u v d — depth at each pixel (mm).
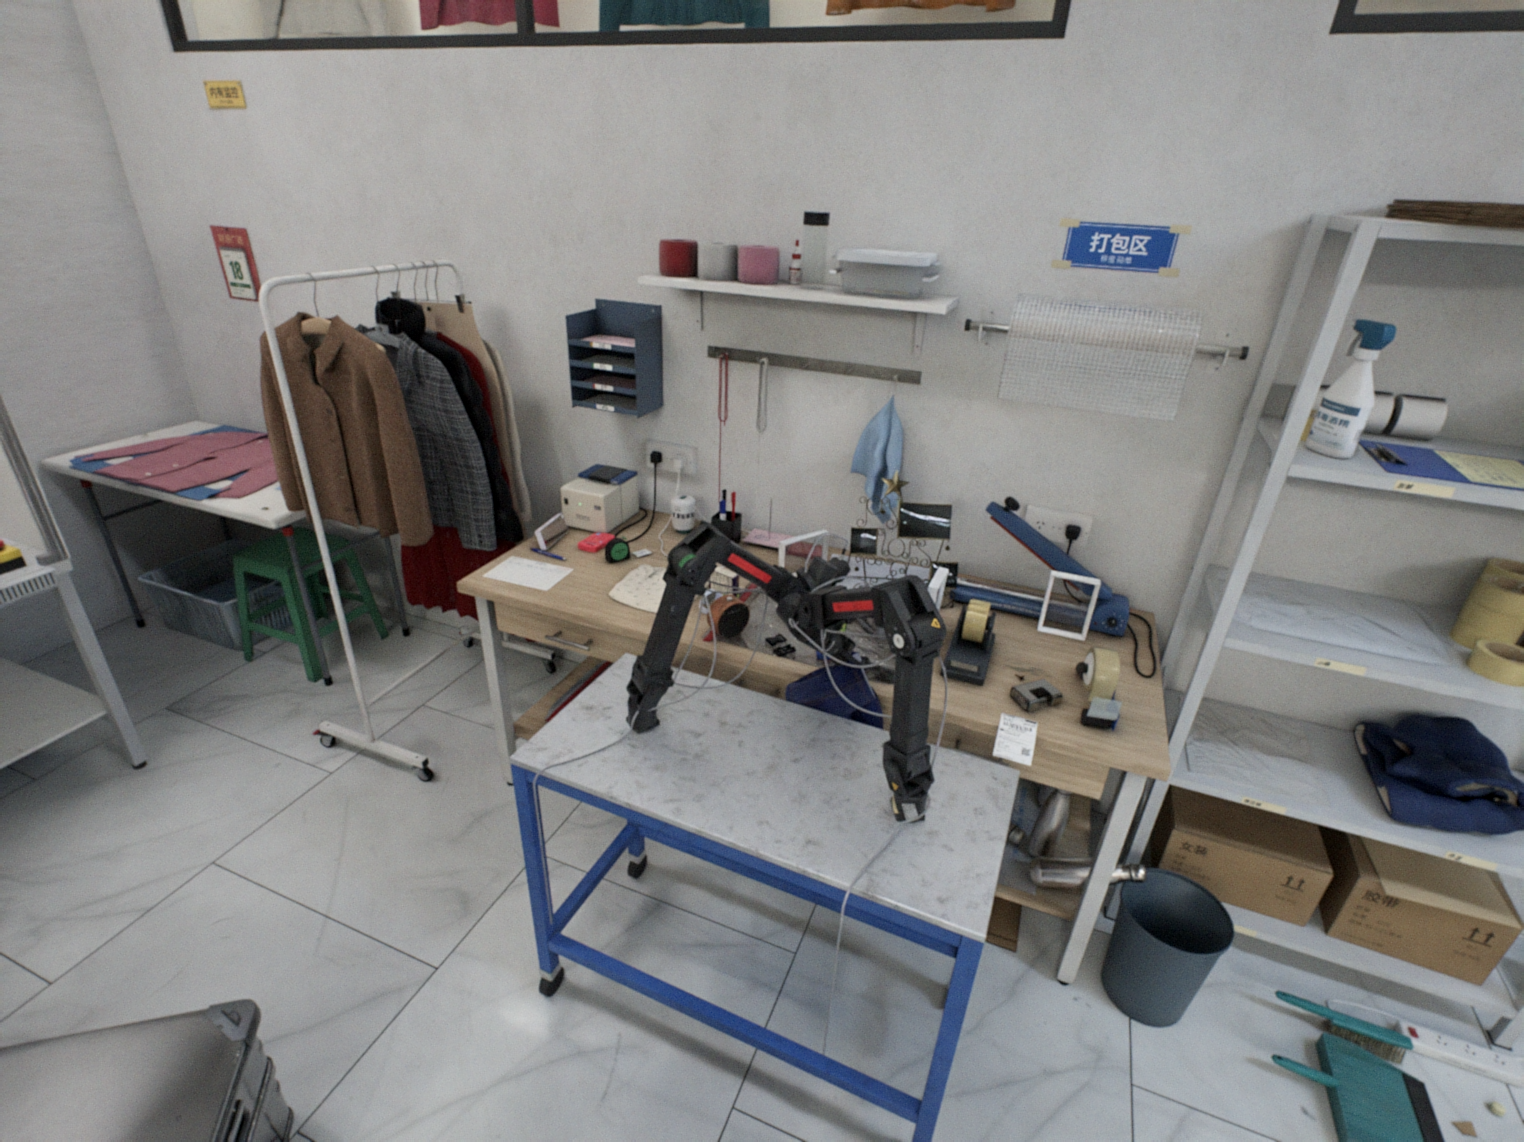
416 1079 1678
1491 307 1608
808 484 2383
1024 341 1800
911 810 1394
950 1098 1686
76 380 2930
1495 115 1489
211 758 2539
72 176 2789
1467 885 1838
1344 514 1866
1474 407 1687
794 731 1628
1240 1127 1656
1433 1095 1731
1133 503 2041
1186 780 1861
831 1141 1601
